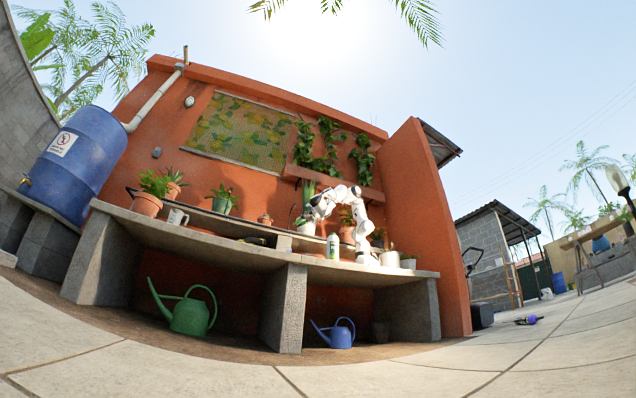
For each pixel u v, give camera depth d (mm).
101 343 363
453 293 1425
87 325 438
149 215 1103
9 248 623
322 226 2234
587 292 1458
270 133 2620
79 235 1096
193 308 1000
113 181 1599
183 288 1453
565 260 4883
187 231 1009
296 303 1059
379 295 1917
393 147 2854
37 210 798
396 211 2466
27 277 543
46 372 131
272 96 2886
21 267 599
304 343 1321
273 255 1124
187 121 2256
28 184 730
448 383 379
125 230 1085
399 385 433
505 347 573
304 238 1693
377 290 1971
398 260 1576
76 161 1028
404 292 1636
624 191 493
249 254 1109
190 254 1349
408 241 2134
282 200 2214
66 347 241
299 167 2340
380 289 1935
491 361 459
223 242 1057
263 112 2767
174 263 1520
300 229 1842
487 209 4775
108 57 6756
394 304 1690
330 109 3202
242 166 2210
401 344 1232
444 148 2972
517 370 312
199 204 1855
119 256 1039
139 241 1309
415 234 2067
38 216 774
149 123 2045
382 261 1607
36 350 161
